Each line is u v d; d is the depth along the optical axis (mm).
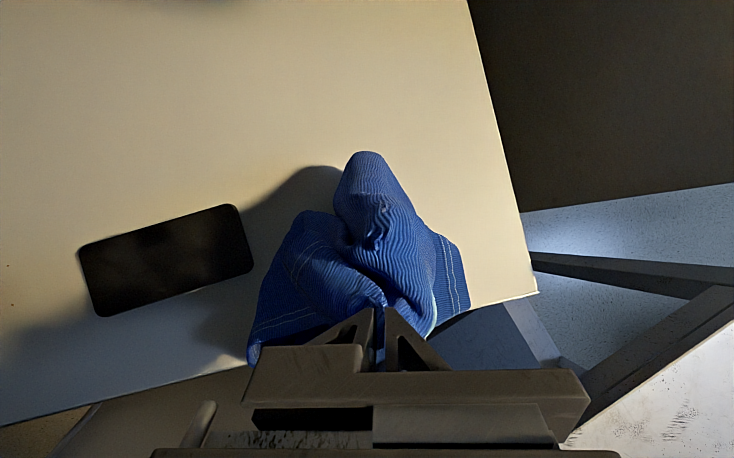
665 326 324
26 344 259
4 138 266
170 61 277
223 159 276
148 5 278
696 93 296
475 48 295
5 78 268
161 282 259
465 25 295
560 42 443
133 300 257
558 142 491
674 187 334
